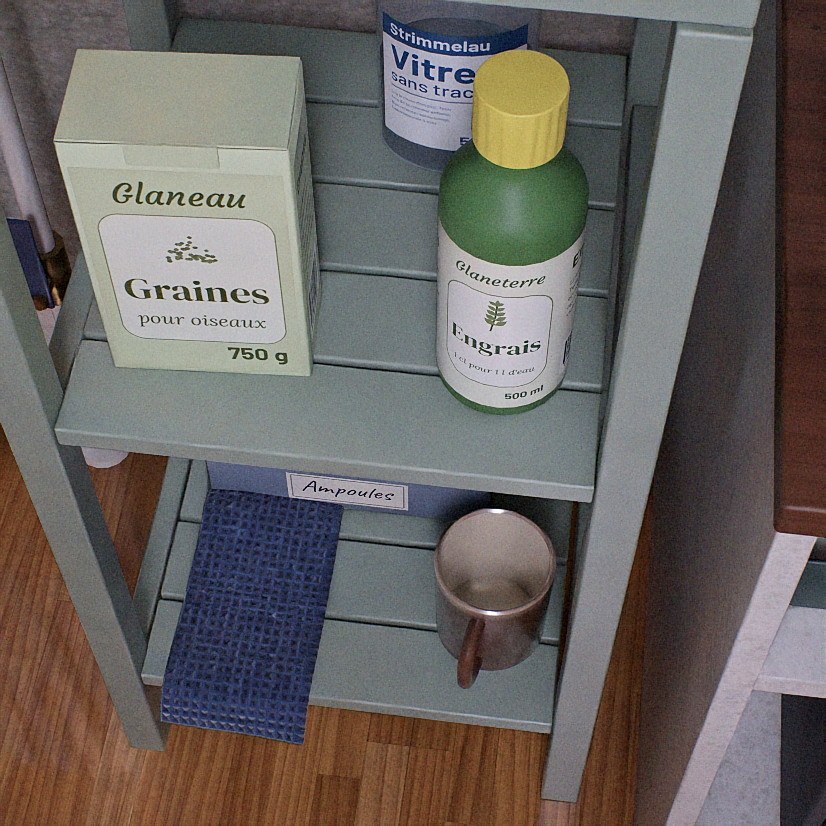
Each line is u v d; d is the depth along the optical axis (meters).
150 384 0.878
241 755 1.242
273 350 0.860
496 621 1.055
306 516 1.189
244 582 1.164
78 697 1.269
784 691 0.812
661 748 1.063
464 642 1.048
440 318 0.828
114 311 0.840
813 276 0.714
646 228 0.660
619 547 0.883
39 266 1.145
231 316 0.837
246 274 0.807
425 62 0.885
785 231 0.729
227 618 1.147
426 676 1.127
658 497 1.310
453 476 0.847
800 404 0.675
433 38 0.868
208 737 1.250
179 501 1.227
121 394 0.874
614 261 1.150
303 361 0.868
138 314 0.841
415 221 0.941
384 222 0.941
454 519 1.193
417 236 0.935
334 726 1.255
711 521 0.921
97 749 1.245
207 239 0.785
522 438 0.857
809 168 0.750
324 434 0.859
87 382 0.878
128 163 0.740
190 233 0.782
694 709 0.903
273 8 1.088
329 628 1.148
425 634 1.145
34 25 1.130
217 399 0.872
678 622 1.044
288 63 0.759
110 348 0.869
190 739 1.249
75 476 0.917
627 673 1.279
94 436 0.862
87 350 0.891
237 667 1.123
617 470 0.817
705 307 1.089
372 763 1.238
